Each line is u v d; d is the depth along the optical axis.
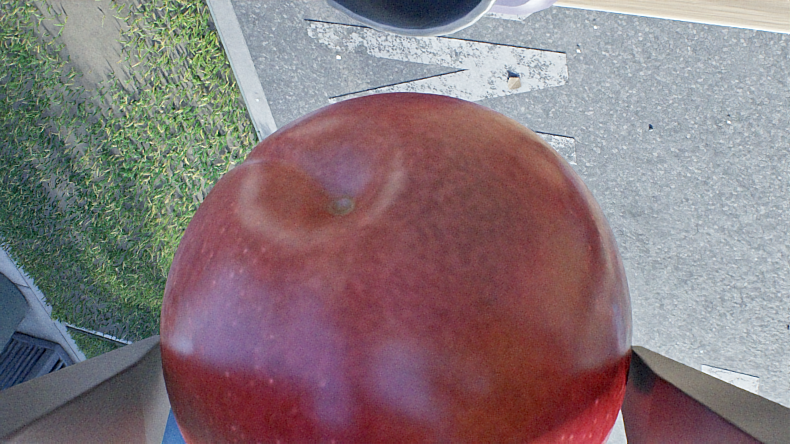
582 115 1.569
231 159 2.014
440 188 0.120
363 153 0.126
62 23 1.940
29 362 3.176
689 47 1.396
